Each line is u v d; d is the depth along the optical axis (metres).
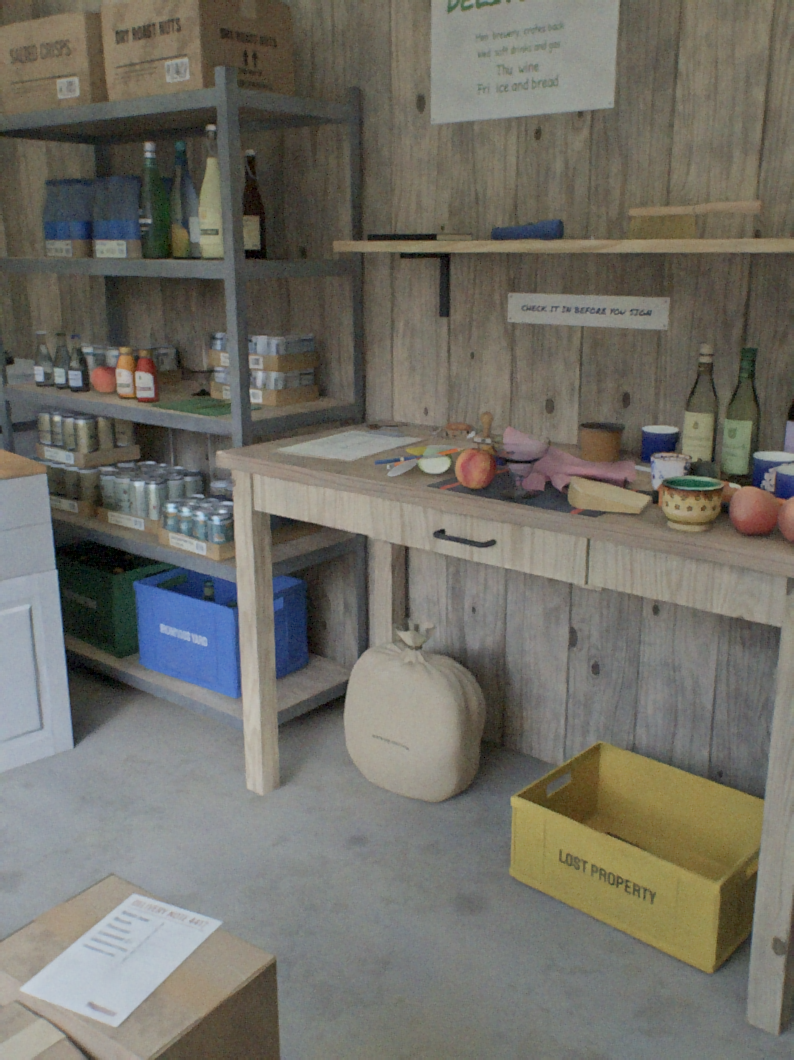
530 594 2.667
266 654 2.510
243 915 2.129
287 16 2.634
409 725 2.489
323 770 2.711
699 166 2.170
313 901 2.173
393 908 2.150
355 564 3.044
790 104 2.035
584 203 2.350
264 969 1.313
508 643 2.745
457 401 2.688
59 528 3.155
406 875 2.261
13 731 2.704
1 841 2.398
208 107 2.626
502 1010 1.866
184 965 1.313
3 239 3.832
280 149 2.895
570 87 2.313
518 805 2.181
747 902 2.020
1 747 2.697
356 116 2.672
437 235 2.419
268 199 2.963
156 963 1.314
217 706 2.851
